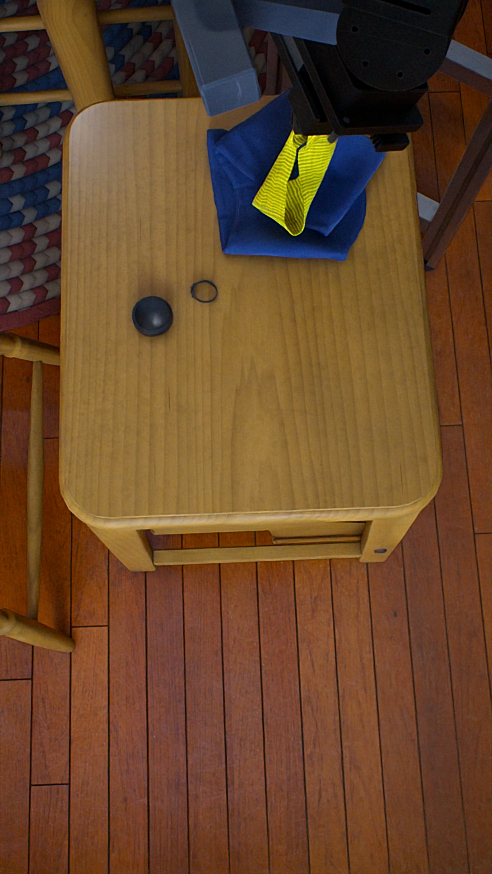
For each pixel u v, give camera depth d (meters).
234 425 0.581
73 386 0.586
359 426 0.582
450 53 1.222
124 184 0.624
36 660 1.149
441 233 1.178
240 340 0.596
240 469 0.574
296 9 0.415
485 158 0.968
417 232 0.622
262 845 1.098
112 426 0.580
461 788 1.118
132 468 0.573
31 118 1.338
